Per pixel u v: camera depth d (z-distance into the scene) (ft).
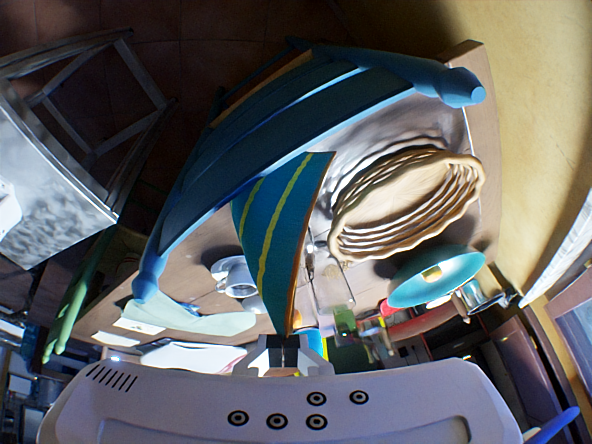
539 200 1.347
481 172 1.064
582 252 1.280
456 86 0.408
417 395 0.282
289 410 0.270
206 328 2.441
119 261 2.926
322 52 1.304
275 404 0.280
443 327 5.218
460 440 0.193
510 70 0.887
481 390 0.264
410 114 1.007
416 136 1.102
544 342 2.061
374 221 1.494
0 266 4.384
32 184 0.994
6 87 0.659
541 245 1.598
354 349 7.347
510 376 3.114
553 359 1.860
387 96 0.555
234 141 0.989
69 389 0.217
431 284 2.251
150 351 2.666
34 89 2.102
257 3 2.200
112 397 0.241
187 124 3.209
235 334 2.730
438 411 0.245
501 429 0.183
